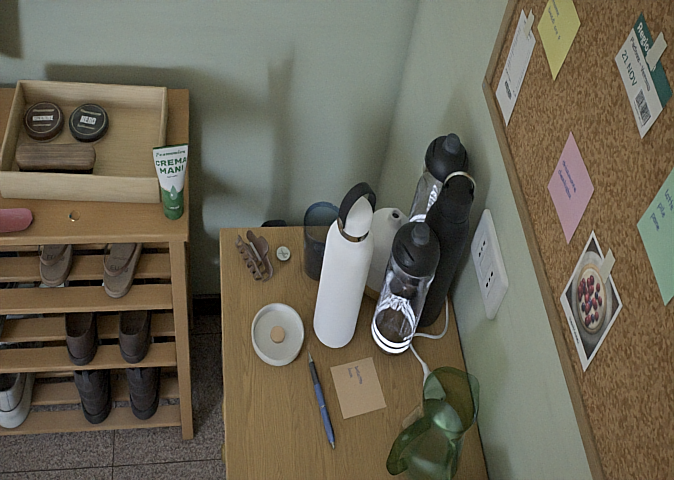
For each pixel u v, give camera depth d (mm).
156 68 1455
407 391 1152
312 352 1163
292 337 1165
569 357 827
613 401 739
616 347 733
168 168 1233
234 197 1751
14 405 1686
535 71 907
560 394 875
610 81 736
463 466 1101
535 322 941
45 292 1419
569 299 827
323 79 1538
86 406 1707
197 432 1872
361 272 1045
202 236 1834
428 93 1379
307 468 1062
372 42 1488
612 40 731
